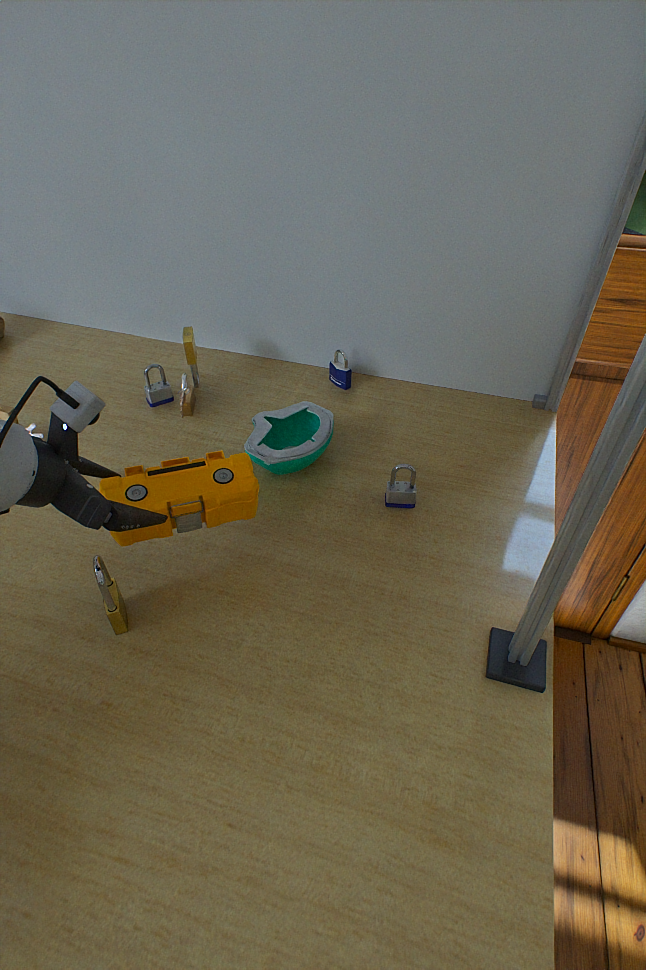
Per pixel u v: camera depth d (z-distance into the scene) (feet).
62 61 2.780
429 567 2.411
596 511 1.502
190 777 1.820
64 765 1.847
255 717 1.954
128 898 1.603
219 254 3.200
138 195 3.110
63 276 3.611
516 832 1.718
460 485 2.767
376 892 1.612
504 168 2.540
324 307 3.231
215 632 2.186
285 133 2.697
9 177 3.265
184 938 1.542
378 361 3.364
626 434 1.346
